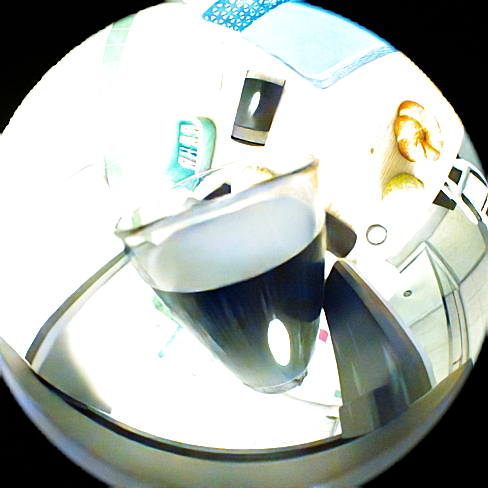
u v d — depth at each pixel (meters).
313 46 0.104
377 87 0.110
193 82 0.201
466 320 0.397
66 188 0.221
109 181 0.322
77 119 0.156
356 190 0.252
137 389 0.730
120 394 0.671
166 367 0.870
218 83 0.211
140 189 0.435
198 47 0.141
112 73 0.140
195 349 0.956
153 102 0.285
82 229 0.308
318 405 0.825
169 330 0.921
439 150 0.093
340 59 0.103
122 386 0.710
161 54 0.180
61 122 0.128
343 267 0.058
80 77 0.088
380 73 0.084
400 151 0.153
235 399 0.823
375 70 0.086
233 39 0.137
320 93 0.172
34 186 0.144
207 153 0.307
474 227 0.347
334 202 0.290
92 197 0.274
